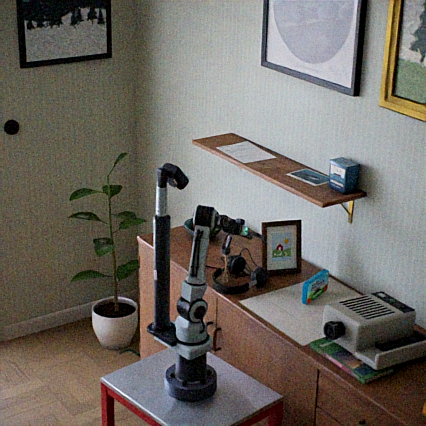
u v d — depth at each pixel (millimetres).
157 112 4213
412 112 2826
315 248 3425
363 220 3170
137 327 4511
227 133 3716
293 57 3290
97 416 3816
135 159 4462
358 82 3045
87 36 4082
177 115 4070
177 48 3962
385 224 3082
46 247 4333
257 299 3146
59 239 4360
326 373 2752
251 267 3382
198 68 3854
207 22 3732
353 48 3022
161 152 4255
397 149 2966
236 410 2836
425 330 2977
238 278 3295
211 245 3557
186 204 4156
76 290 4512
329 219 3323
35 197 4213
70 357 4240
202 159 3967
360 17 2958
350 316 2768
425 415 2493
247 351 3115
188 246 3544
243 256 3470
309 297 3120
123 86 4290
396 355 2713
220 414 2814
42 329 4464
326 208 3325
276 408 2906
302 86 3305
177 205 4226
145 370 3035
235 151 3501
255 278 3203
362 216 3170
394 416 2532
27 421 3775
